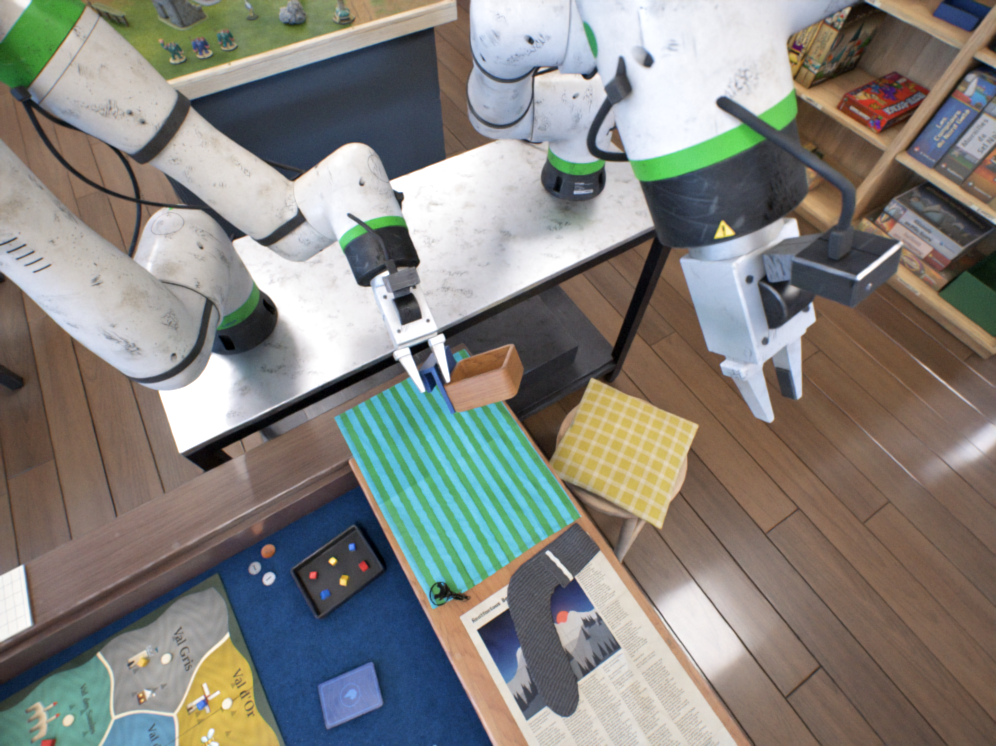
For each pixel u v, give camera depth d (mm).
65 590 779
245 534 865
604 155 361
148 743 760
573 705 708
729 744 691
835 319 2011
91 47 539
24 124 2581
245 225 736
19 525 1572
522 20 614
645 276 1369
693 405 1811
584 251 1102
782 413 1799
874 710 1355
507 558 811
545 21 616
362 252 713
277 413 927
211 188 683
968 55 1543
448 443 909
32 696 787
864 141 2244
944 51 1869
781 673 1396
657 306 2033
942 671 1401
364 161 718
